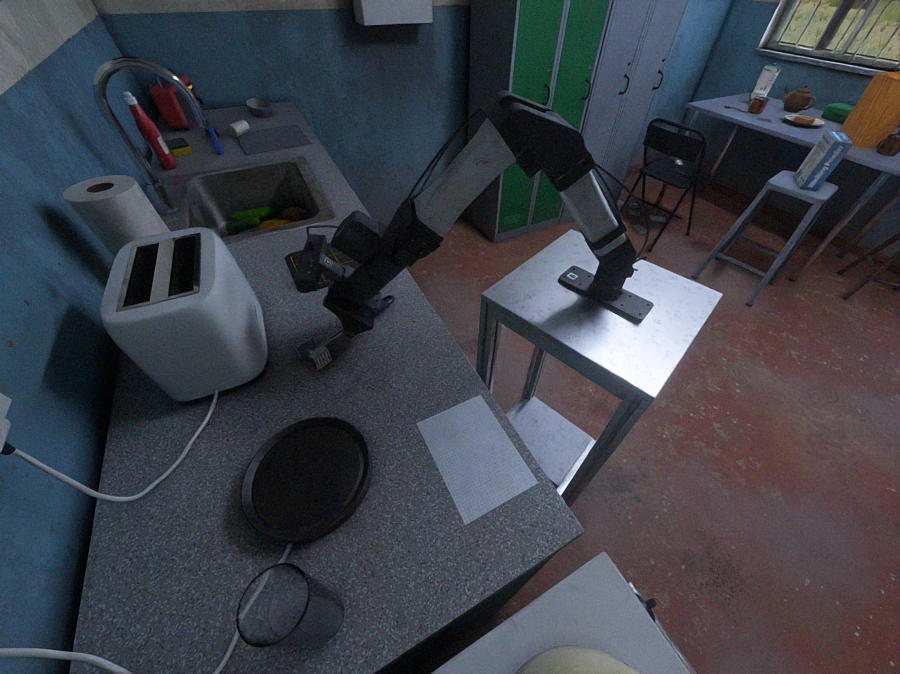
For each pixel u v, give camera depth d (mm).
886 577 1226
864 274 2425
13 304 505
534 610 419
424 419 601
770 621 1137
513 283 795
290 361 679
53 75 857
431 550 470
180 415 596
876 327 2072
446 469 543
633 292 782
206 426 584
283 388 637
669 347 674
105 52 1286
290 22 1652
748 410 1670
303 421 569
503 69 1866
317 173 1250
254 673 387
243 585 440
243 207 1335
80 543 469
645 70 2208
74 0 1176
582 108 2176
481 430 589
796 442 1564
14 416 445
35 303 544
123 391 626
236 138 1461
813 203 1774
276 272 864
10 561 381
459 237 2634
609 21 1895
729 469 1474
